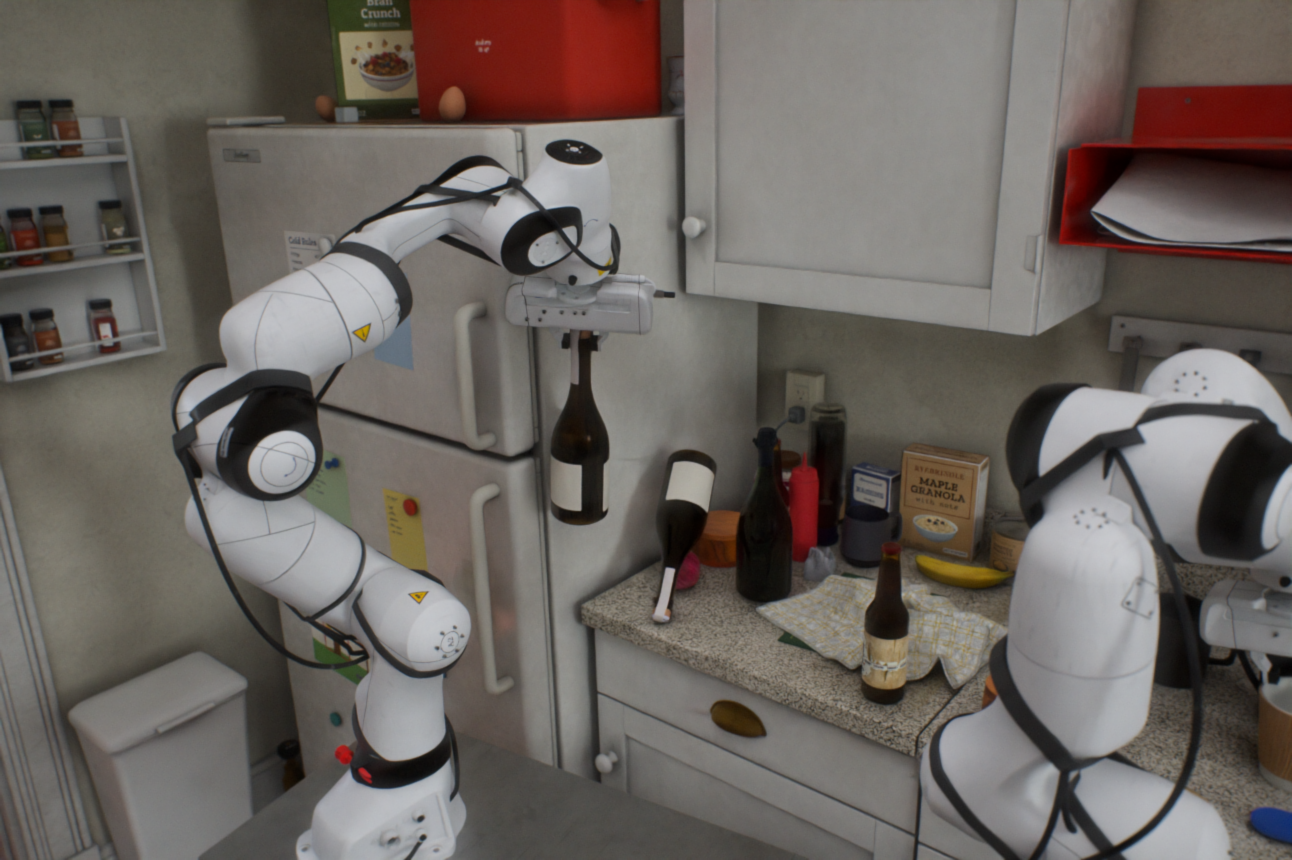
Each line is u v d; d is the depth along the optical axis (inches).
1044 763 32.79
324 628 47.91
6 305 74.17
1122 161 59.63
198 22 81.26
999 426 70.99
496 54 64.02
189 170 82.91
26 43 72.23
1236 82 56.89
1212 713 53.90
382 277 42.88
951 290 57.45
